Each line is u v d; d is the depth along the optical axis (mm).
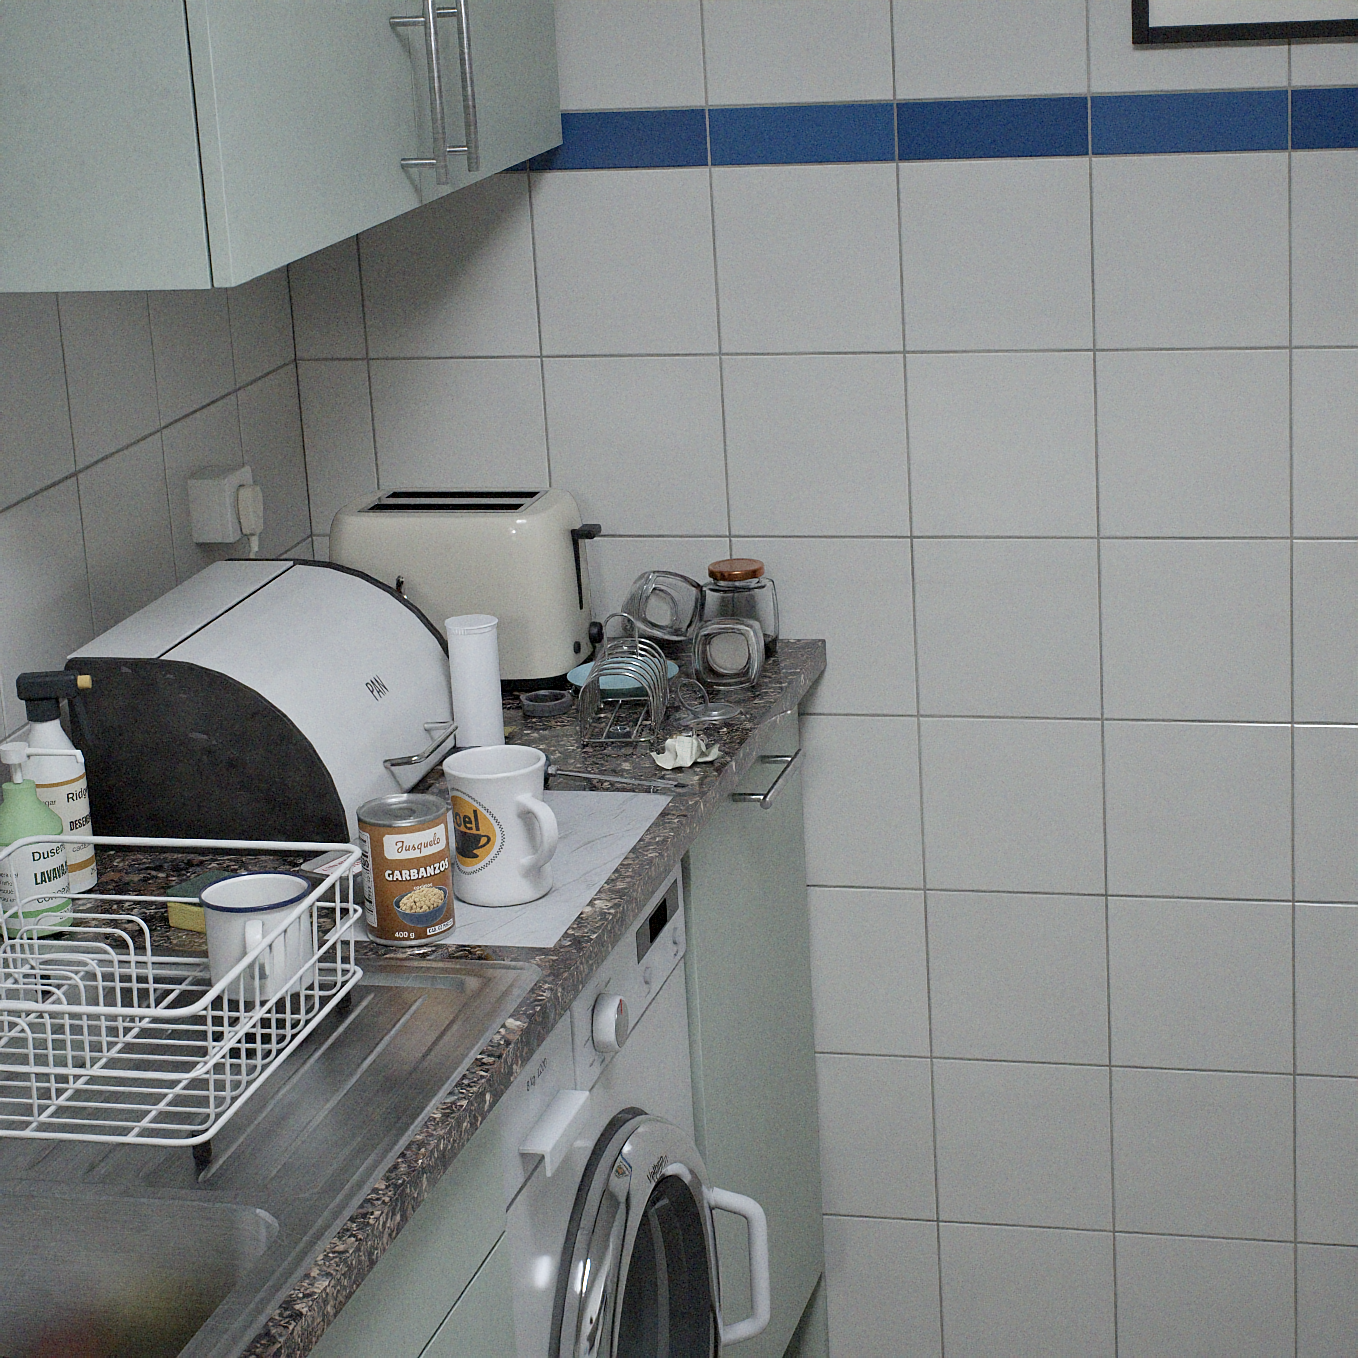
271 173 2644
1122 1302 3672
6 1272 2254
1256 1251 3613
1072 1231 3664
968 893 3581
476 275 3523
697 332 3478
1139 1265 3654
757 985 3372
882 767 3564
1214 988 3538
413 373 3574
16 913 2733
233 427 3434
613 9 3402
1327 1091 3539
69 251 2596
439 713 3163
